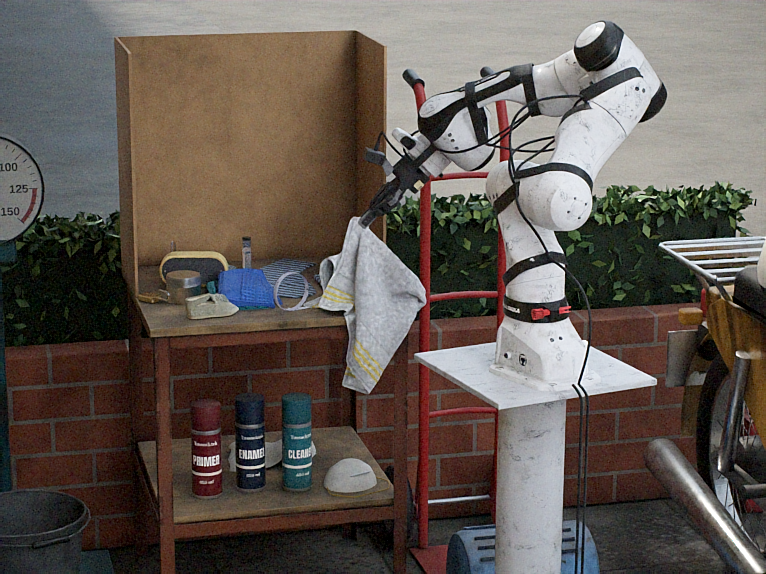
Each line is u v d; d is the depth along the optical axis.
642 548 4.612
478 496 4.650
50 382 4.447
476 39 13.695
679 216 4.895
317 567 4.491
